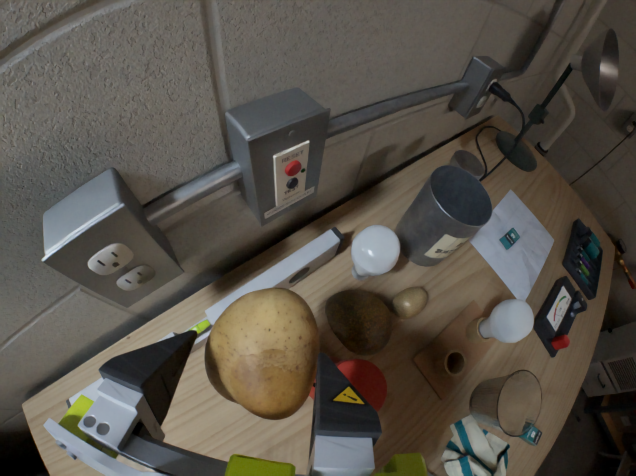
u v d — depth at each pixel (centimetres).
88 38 7.7
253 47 15.0
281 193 23.4
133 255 16.3
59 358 22.9
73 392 23.1
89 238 12.4
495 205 48.9
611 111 68.2
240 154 19.4
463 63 33.7
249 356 12.6
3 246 10.2
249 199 24.5
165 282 21.9
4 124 6.6
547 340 34.0
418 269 39.6
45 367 21.5
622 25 40.3
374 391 16.8
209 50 13.2
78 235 11.6
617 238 89.0
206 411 26.5
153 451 6.6
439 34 24.7
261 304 14.3
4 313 12.5
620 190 79.6
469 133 60.5
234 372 12.4
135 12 8.4
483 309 37.3
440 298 37.6
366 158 39.8
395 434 27.5
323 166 33.8
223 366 12.8
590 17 42.6
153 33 10.1
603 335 98.1
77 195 12.9
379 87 27.3
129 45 9.6
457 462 23.5
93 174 13.7
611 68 29.2
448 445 26.4
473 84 36.4
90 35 7.6
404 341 33.9
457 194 37.2
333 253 37.3
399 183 47.8
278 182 21.8
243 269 36.5
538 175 57.7
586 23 45.6
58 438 5.3
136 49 10.1
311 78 20.6
